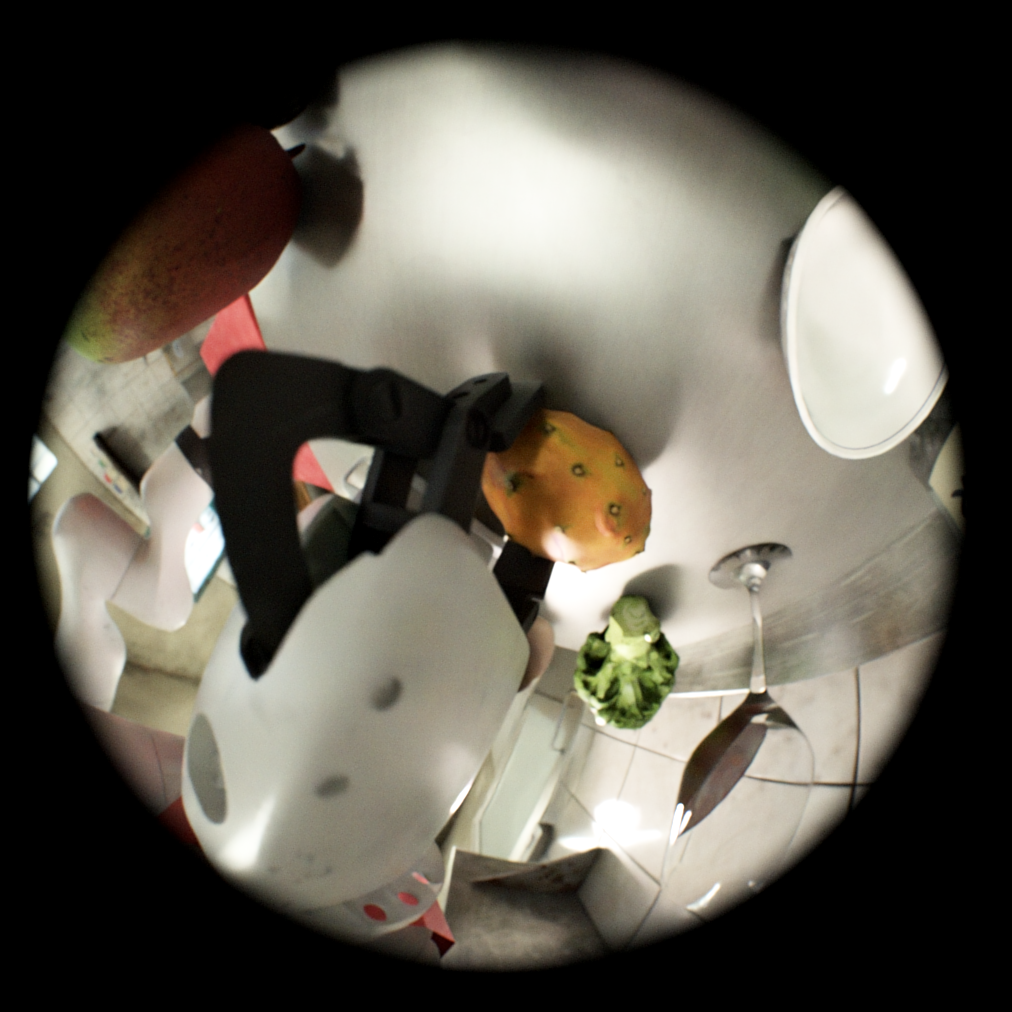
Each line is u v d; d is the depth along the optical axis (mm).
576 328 81
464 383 77
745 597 161
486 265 70
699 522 127
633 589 217
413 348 111
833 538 72
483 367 109
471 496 54
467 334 98
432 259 71
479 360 107
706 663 237
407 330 103
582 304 72
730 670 187
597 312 73
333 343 118
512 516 96
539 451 83
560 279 67
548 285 71
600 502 82
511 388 77
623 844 116
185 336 436
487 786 912
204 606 1201
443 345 105
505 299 80
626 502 83
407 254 70
